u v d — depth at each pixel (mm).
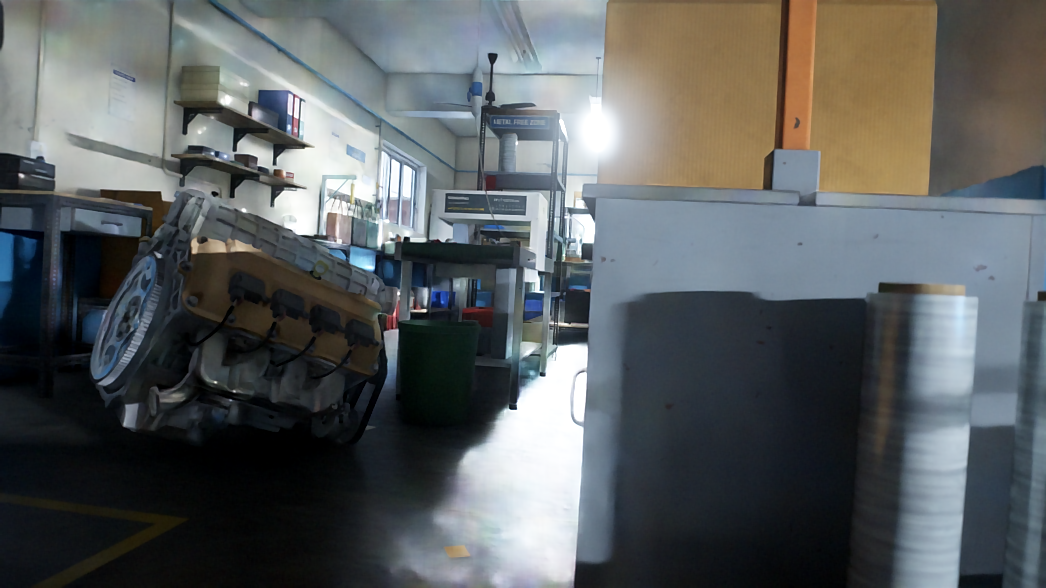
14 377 3220
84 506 1609
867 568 701
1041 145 1164
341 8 4918
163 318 1904
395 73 7928
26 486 1721
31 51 3204
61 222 2923
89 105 3585
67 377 3331
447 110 7845
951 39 1521
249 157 4817
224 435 2381
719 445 888
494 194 3627
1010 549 710
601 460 912
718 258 887
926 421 669
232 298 1829
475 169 11271
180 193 2143
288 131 5198
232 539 1475
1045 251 826
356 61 7061
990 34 1350
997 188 1301
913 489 672
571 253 7186
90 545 1392
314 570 1347
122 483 1798
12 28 3092
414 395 2723
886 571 685
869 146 1188
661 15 1235
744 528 884
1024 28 1228
